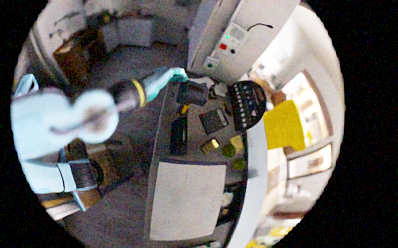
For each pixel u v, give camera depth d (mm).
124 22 1503
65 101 60
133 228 505
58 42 464
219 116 505
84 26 897
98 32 1085
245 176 362
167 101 494
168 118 453
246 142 464
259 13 181
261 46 332
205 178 348
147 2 1288
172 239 143
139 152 1178
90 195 198
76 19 557
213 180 348
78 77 1077
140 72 1830
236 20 268
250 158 404
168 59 2233
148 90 169
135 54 2083
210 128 466
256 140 407
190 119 478
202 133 457
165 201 266
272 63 2219
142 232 494
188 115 465
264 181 246
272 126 883
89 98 78
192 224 212
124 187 874
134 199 820
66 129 54
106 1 928
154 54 2223
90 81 1441
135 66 1882
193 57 519
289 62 1750
